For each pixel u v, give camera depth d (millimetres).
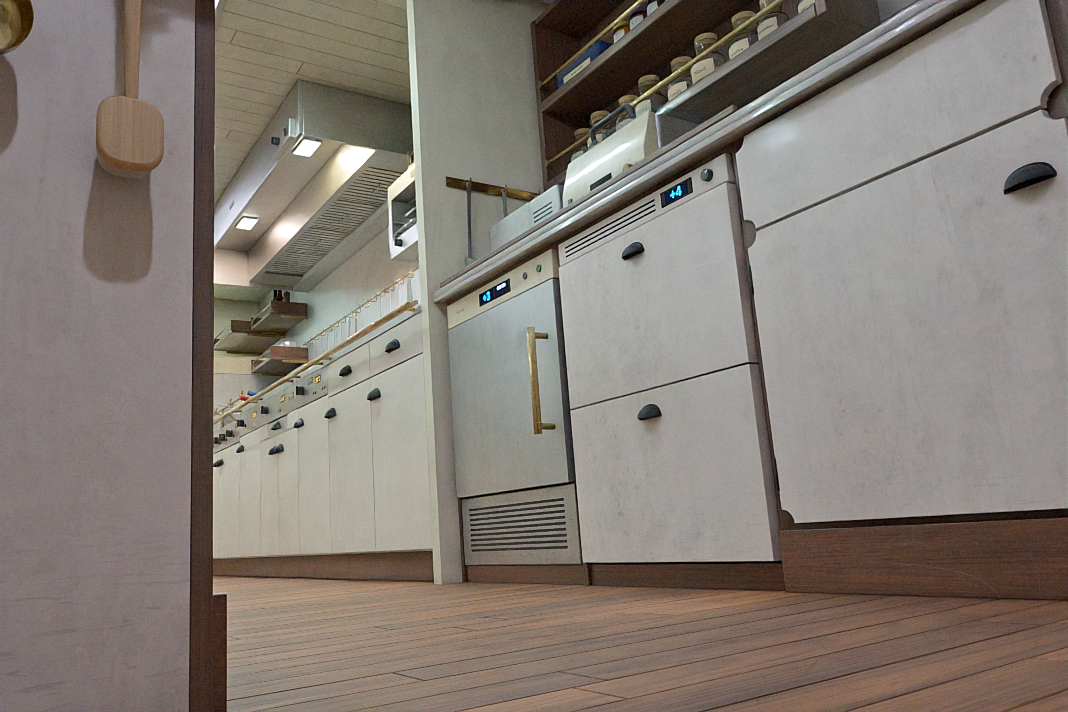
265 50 3444
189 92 849
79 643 700
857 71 1466
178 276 806
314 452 3544
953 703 618
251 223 5187
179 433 777
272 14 3214
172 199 818
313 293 5817
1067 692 626
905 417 1337
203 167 841
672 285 1811
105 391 750
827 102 1493
